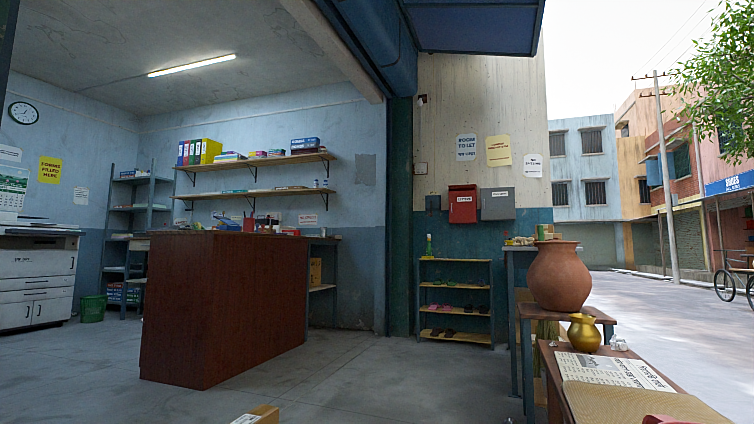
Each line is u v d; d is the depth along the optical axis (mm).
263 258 2340
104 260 4263
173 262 2020
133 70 3512
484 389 1900
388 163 3222
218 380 1940
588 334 1095
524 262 2092
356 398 1769
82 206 4057
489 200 2920
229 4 2545
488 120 3133
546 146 2938
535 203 2913
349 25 2210
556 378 876
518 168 2994
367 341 2865
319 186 3644
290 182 3777
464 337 2809
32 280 3046
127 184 4557
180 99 4189
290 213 3727
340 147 3615
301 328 2752
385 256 3168
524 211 2933
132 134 4641
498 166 3053
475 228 3054
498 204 2891
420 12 2633
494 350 2644
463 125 3206
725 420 616
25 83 3601
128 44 3061
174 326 1958
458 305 3024
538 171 2933
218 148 4094
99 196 4233
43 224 3127
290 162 3733
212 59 3266
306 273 2901
